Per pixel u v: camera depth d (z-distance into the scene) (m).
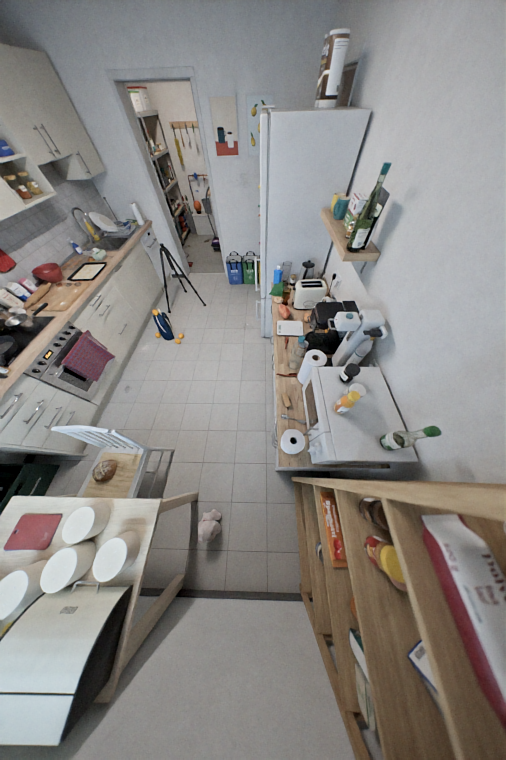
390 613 0.498
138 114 2.694
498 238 0.458
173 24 1.529
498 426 0.456
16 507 0.949
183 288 3.127
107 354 1.863
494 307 0.465
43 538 0.873
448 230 0.581
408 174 0.742
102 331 1.933
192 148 3.540
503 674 0.242
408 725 0.410
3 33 1.551
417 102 0.700
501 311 0.452
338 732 0.586
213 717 0.616
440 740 0.400
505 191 0.445
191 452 1.768
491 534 0.361
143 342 2.582
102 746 0.547
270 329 2.395
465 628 0.275
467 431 0.525
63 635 0.626
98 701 0.637
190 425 1.914
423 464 0.667
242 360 2.373
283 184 1.199
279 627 0.985
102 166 2.178
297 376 1.168
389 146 0.854
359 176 1.117
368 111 0.954
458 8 0.554
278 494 1.568
